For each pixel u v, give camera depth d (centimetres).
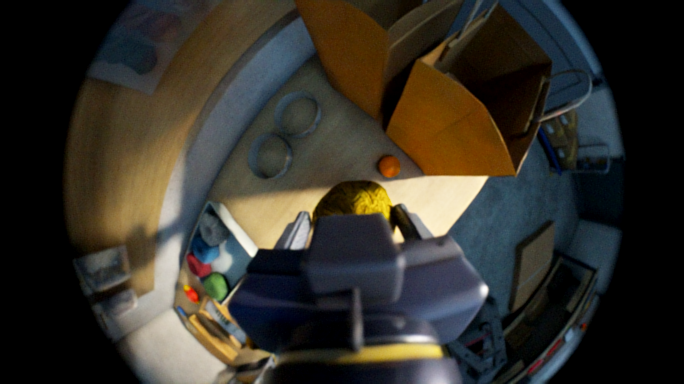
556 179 91.7
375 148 34.2
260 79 29.7
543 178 95.9
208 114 24.9
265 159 37.1
